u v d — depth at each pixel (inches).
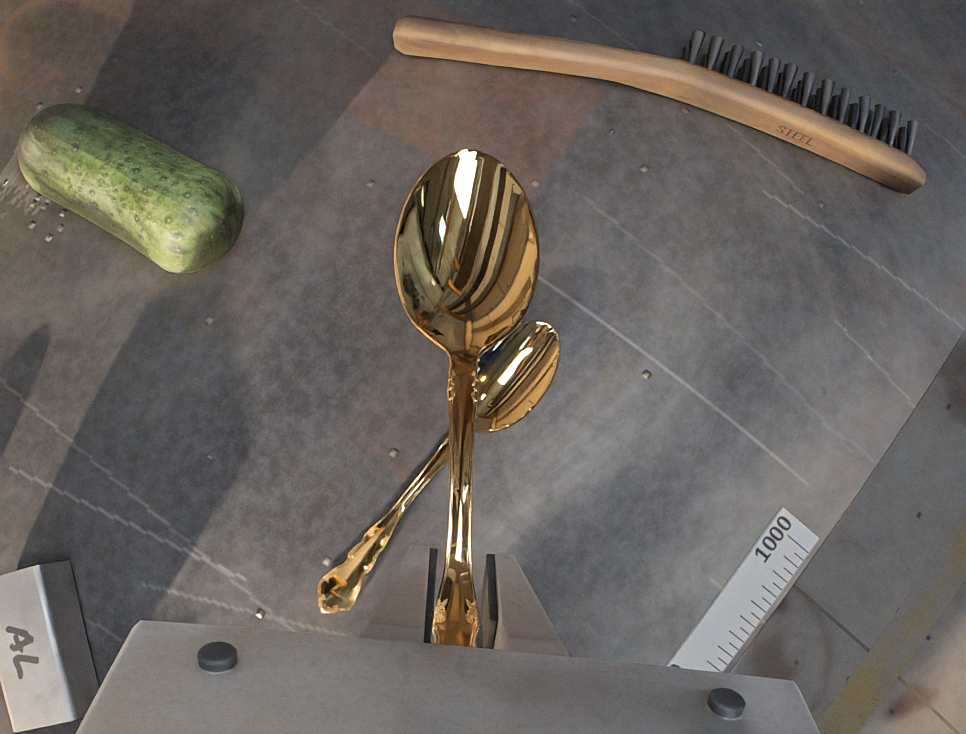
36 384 15.57
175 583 16.72
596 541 16.68
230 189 13.43
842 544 50.70
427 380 15.83
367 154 14.58
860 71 13.93
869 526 50.41
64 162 12.69
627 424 16.10
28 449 15.91
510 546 16.68
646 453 16.25
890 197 14.75
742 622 17.08
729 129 14.44
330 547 16.62
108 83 13.82
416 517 16.51
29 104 13.82
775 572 16.82
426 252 8.32
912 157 13.53
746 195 14.85
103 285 15.10
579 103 14.32
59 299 15.12
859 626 52.04
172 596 16.79
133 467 16.10
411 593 7.30
